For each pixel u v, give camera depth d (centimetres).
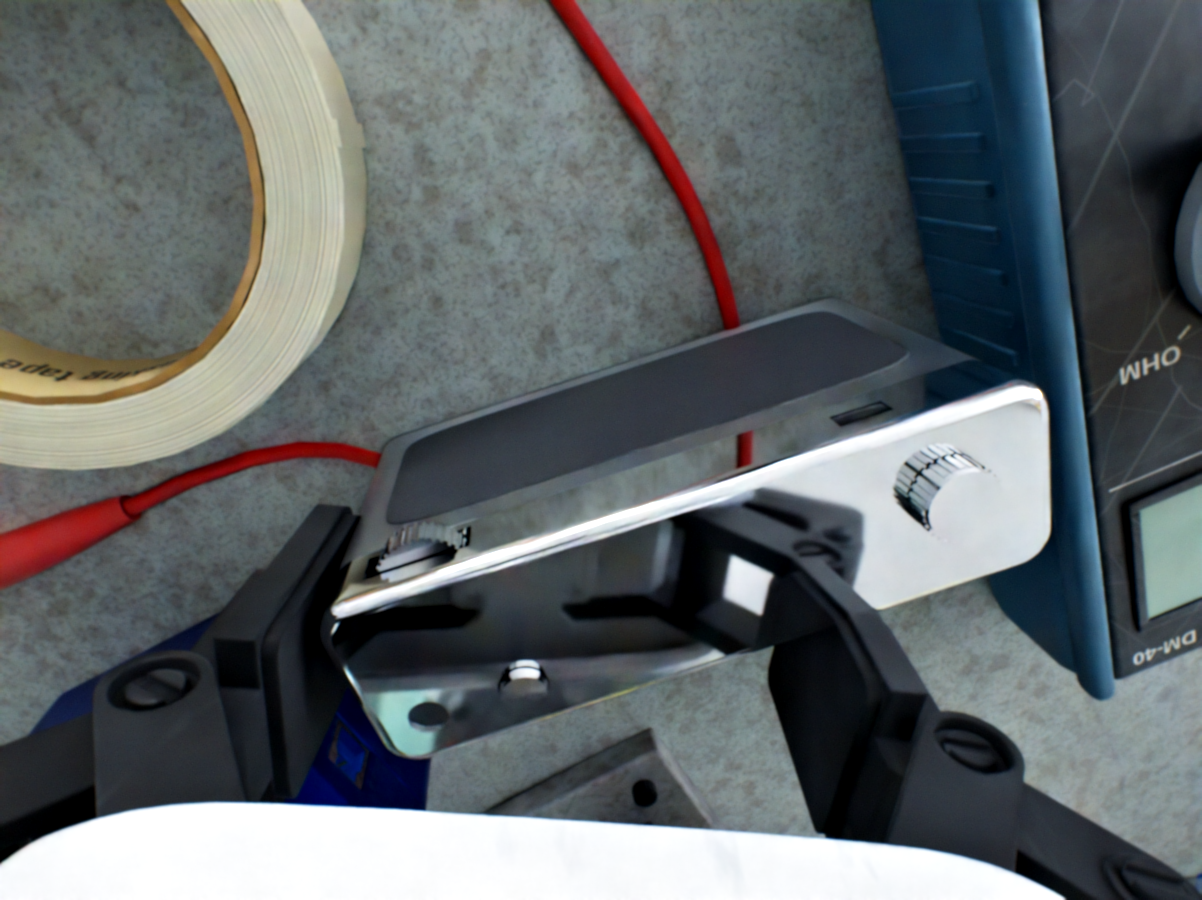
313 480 16.0
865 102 14.4
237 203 13.5
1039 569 16.1
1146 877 8.1
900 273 16.0
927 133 13.1
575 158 14.1
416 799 17.3
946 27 11.4
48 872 5.6
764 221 15.1
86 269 13.6
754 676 20.2
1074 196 11.5
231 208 13.6
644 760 19.6
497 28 13.0
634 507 9.9
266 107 10.9
